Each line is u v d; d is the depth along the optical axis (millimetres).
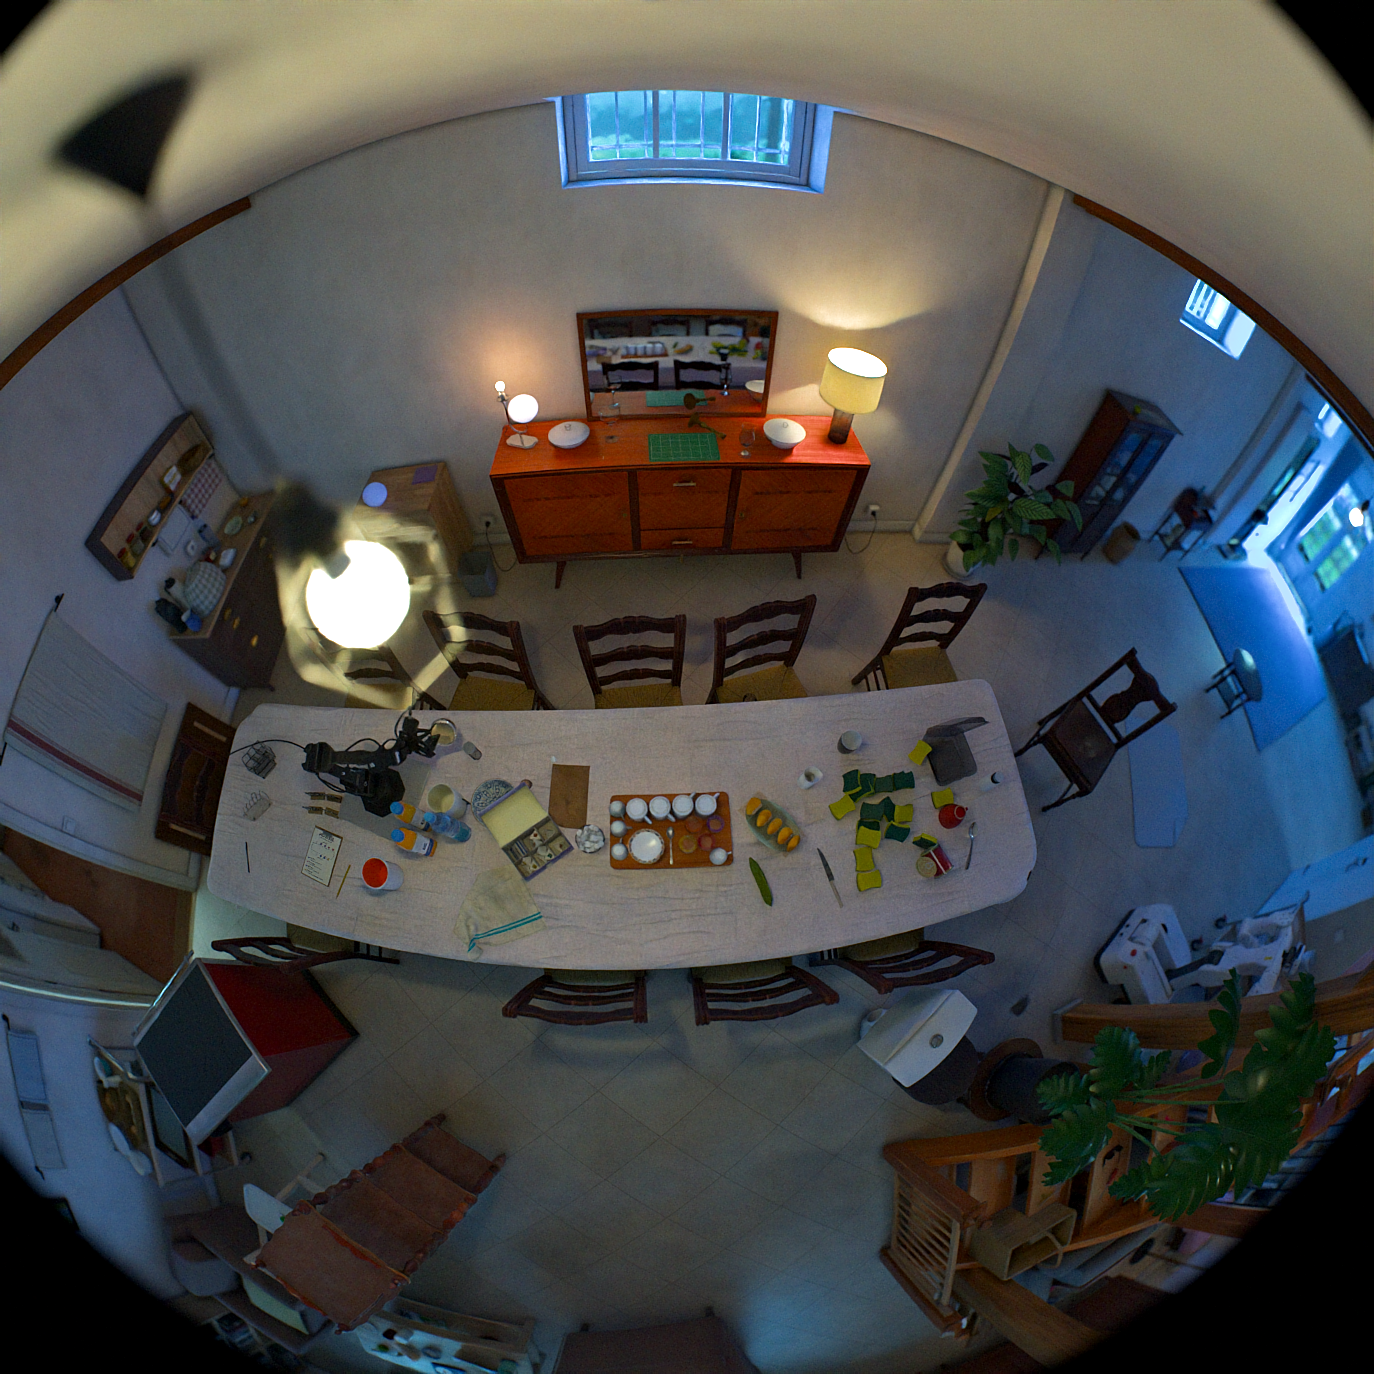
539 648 2974
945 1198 691
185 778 2017
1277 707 2347
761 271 1979
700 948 1410
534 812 1633
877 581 3265
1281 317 432
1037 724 2601
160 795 1803
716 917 1484
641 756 1833
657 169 1728
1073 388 2357
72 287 395
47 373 903
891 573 3307
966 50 170
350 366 2173
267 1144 960
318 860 1511
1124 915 1773
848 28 207
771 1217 1061
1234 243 241
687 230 1808
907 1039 1175
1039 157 660
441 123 1249
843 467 2435
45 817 898
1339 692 2087
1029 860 1484
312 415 2376
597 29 271
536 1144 1352
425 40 201
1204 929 1499
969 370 2367
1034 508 2412
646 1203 1153
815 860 1589
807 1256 844
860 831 1593
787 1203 1113
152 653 1919
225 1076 789
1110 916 1797
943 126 815
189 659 2251
